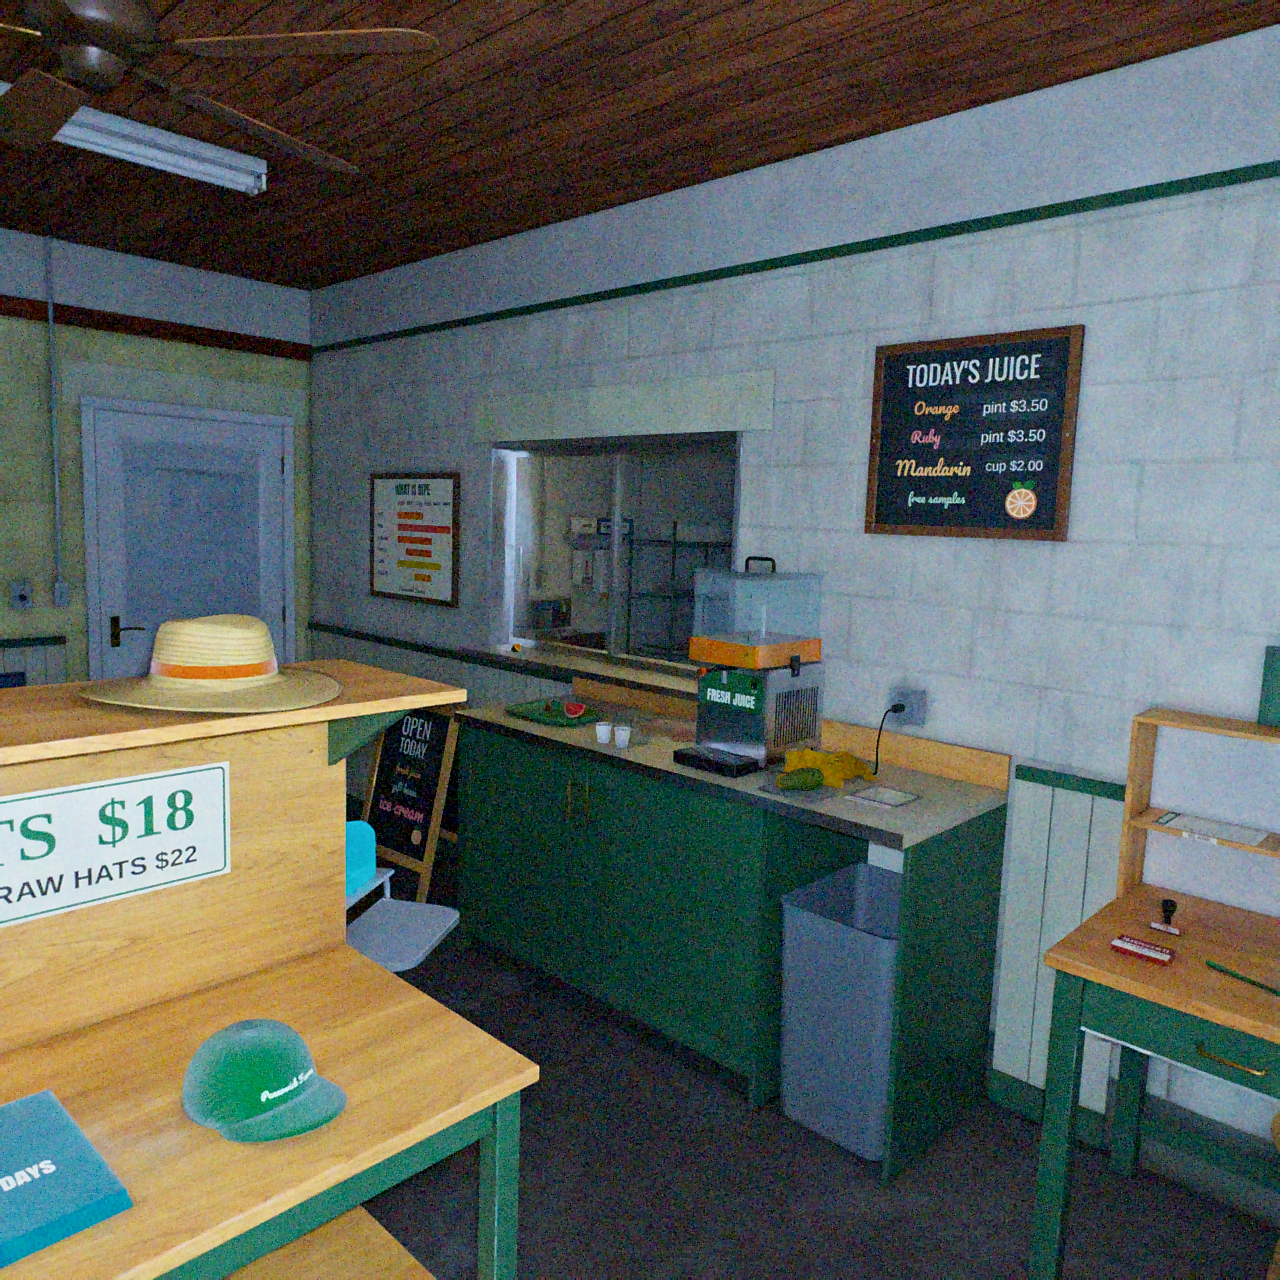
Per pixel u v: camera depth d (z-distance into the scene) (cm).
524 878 334.1
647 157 312.1
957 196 271.3
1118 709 250.7
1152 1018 193.1
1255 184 223.1
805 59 242.5
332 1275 167.9
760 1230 226.1
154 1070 144.4
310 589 542.2
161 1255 109.2
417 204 368.4
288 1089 133.8
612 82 259.1
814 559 312.0
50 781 148.2
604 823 304.4
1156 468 241.1
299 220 394.4
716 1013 276.9
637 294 358.2
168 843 162.0
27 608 442.9
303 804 179.2
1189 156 231.3
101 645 467.5
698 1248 219.8
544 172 329.1
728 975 272.9
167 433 478.9
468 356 430.7
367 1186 132.0
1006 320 264.6
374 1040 154.6
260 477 515.9
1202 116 229.0
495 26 231.4
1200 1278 216.1
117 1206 115.2
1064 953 204.7
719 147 301.7
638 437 361.7
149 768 158.6
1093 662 254.3
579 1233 223.1
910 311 283.9
